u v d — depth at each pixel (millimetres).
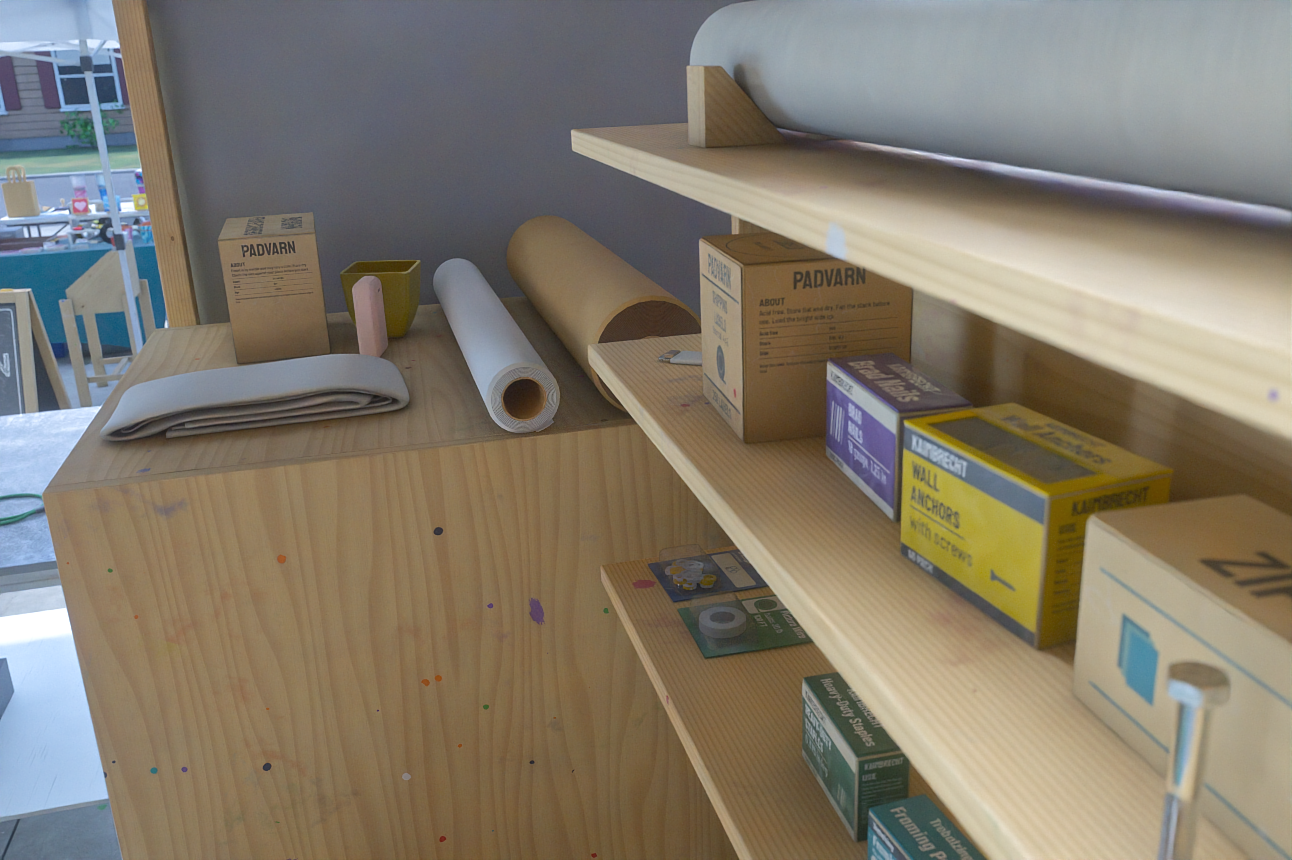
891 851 610
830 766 710
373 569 1078
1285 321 255
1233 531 398
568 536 1117
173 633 1048
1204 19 341
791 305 708
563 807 1210
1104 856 356
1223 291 286
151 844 1105
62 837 2859
